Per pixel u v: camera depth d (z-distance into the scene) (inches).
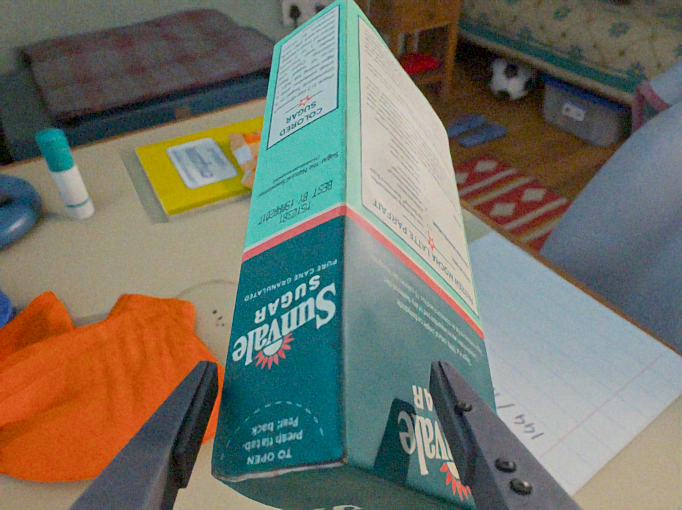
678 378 15.08
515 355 15.86
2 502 12.77
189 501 12.69
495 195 73.49
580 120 84.48
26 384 14.06
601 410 14.34
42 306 17.06
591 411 14.32
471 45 111.71
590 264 23.68
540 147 83.97
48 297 17.45
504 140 85.98
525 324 16.80
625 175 21.85
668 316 22.08
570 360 15.67
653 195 21.32
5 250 20.28
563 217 24.57
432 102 97.74
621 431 13.84
